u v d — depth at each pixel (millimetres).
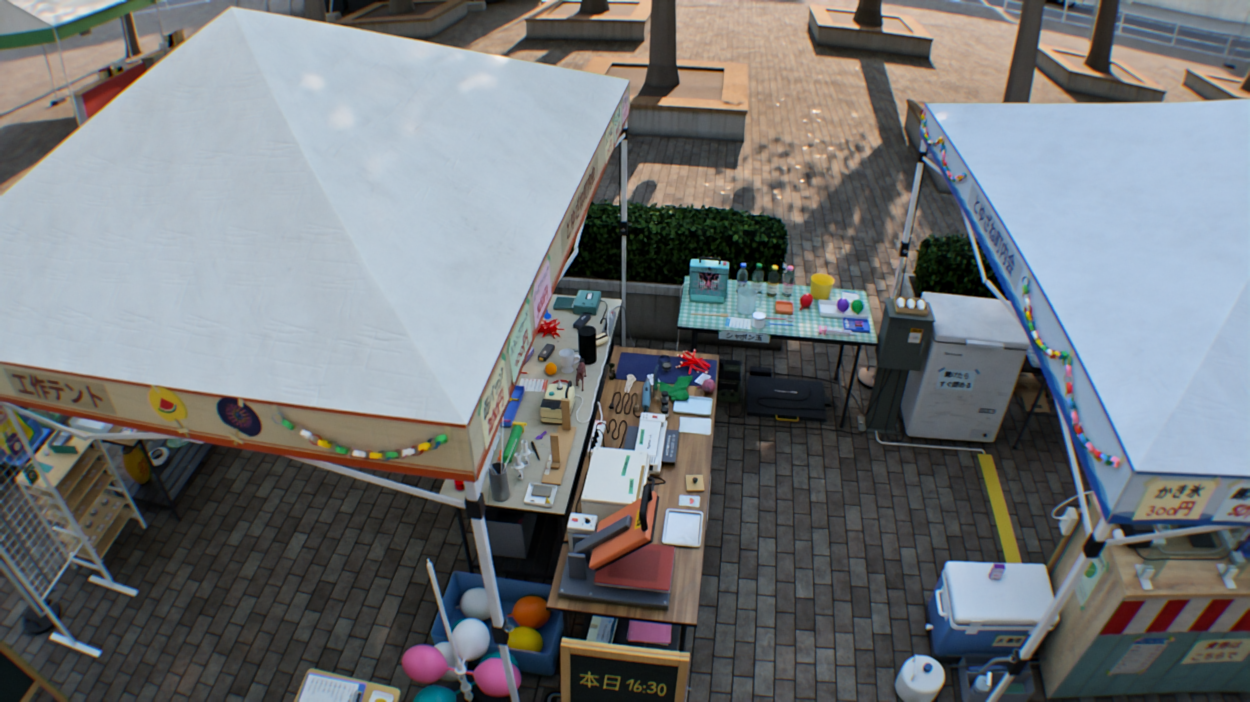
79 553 3637
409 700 3291
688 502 3403
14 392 2159
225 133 2484
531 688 3376
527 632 3428
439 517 4242
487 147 3016
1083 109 3256
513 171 2938
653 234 5209
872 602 3744
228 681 3278
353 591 3796
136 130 2573
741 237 5140
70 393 2090
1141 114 2971
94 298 2200
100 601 3576
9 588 3555
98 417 2130
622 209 4737
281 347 2020
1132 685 3028
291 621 3614
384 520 4212
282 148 2394
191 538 4019
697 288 4787
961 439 4665
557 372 4180
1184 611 2661
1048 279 2439
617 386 4081
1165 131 2795
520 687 3376
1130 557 2766
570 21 13220
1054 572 3375
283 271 2153
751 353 5515
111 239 2344
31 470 3028
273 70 2631
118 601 3591
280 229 2239
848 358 5464
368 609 3708
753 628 3643
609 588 2980
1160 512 1755
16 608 3449
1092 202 2704
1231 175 2358
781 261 5209
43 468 3360
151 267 2236
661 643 3447
